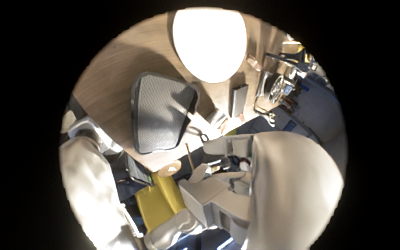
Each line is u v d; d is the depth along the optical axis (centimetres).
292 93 126.5
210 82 13.0
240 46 8.3
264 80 19.2
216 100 17.5
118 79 5.1
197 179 6.4
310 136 154.1
